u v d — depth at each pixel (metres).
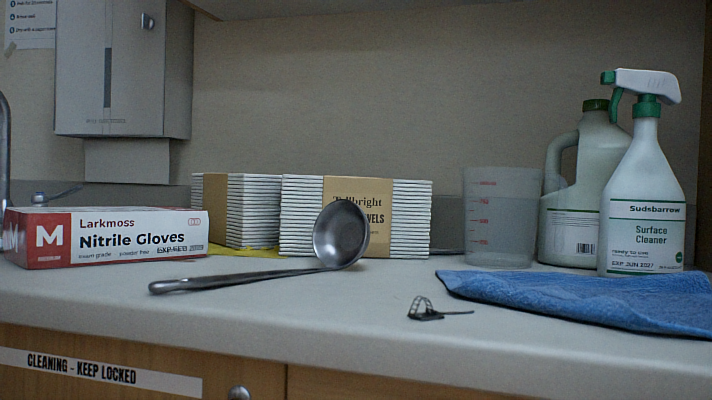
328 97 1.121
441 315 0.474
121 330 0.504
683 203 0.698
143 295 0.526
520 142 1.008
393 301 0.539
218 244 0.958
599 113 0.832
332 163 1.120
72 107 1.192
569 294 0.539
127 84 1.148
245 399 0.506
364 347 0.433
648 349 0.401
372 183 0.849
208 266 0.719
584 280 0.635
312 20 1.129
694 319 0.481
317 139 1.129
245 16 1.152
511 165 1.013
